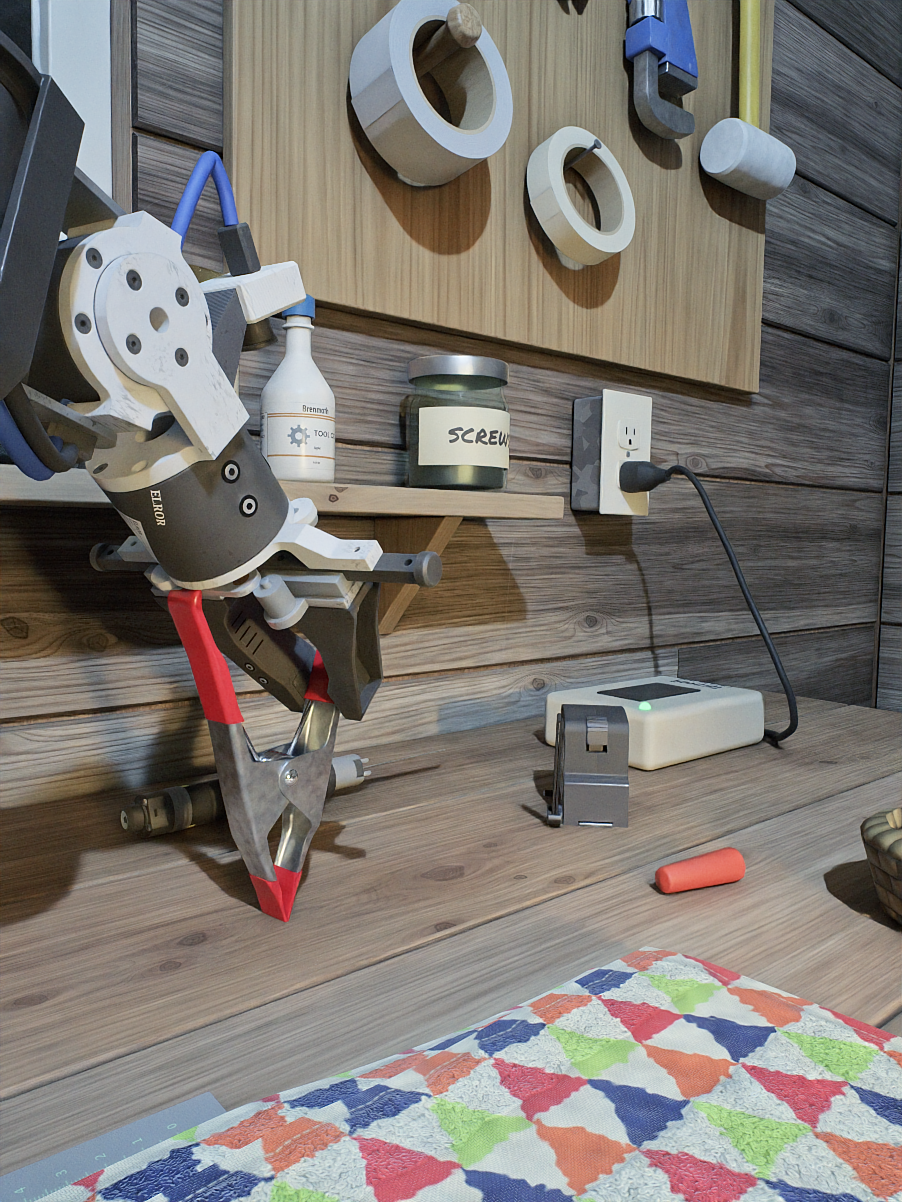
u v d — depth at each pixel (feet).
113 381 0.883
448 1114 0.744
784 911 1.350
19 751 1.805
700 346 3.103
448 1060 0.823
